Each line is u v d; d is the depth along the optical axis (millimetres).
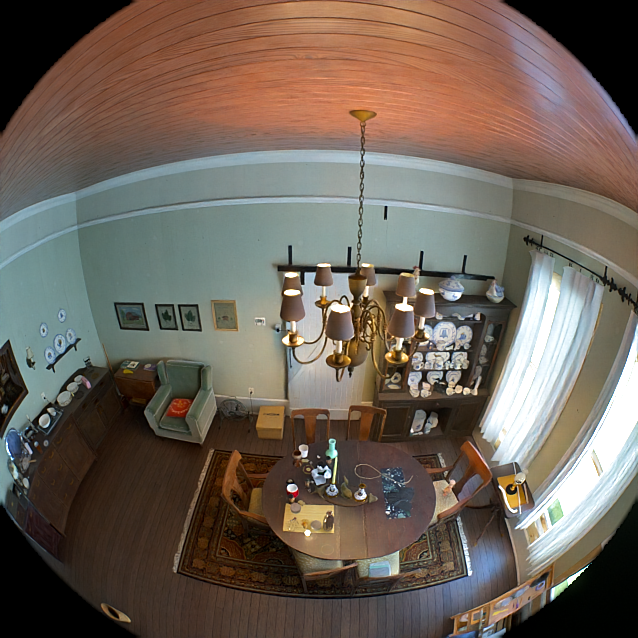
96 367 3500
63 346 2895
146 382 3563
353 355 1615
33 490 1164
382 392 3465
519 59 248
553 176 1546
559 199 1909
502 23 109
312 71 658
